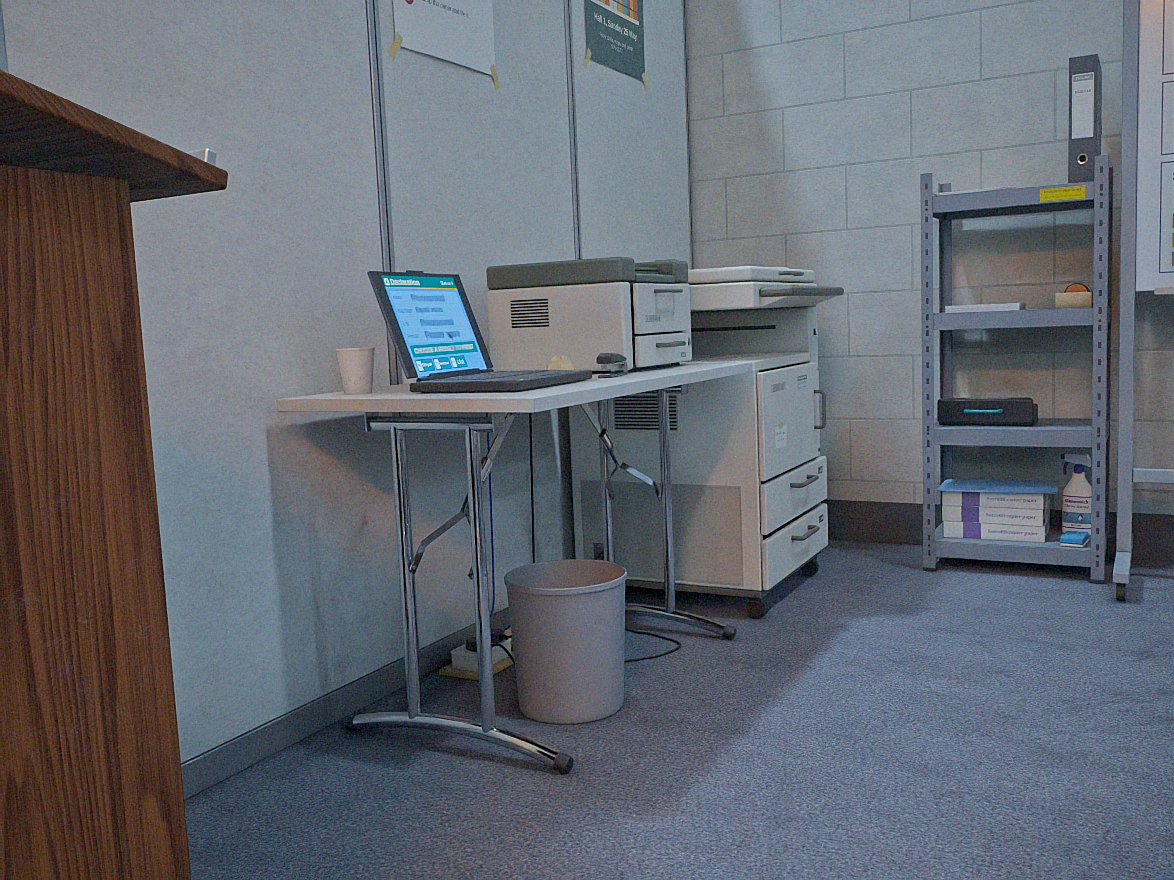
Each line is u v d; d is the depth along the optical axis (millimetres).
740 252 3921
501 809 1845
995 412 3244
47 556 921
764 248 3875
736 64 3844
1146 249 3010
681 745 2085
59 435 929
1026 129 3410
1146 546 3385
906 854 1633
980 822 1723
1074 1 3301
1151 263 3009
